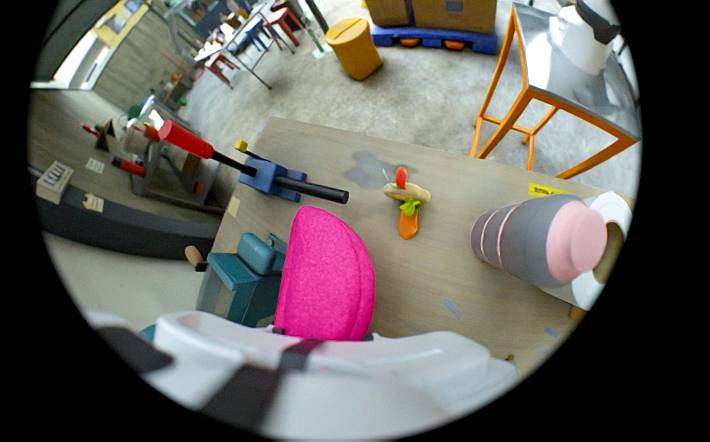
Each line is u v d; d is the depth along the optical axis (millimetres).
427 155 301
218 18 4180
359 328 111
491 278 169
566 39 171
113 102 2391
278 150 450
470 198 240
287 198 358
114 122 1556
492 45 1006
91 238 224
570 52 174
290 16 2101
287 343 72
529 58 241
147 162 928
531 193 190
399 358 55
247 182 368
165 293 333
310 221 218
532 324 86
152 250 446
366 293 138
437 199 263
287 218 358
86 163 502
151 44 2893
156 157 871
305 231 207
